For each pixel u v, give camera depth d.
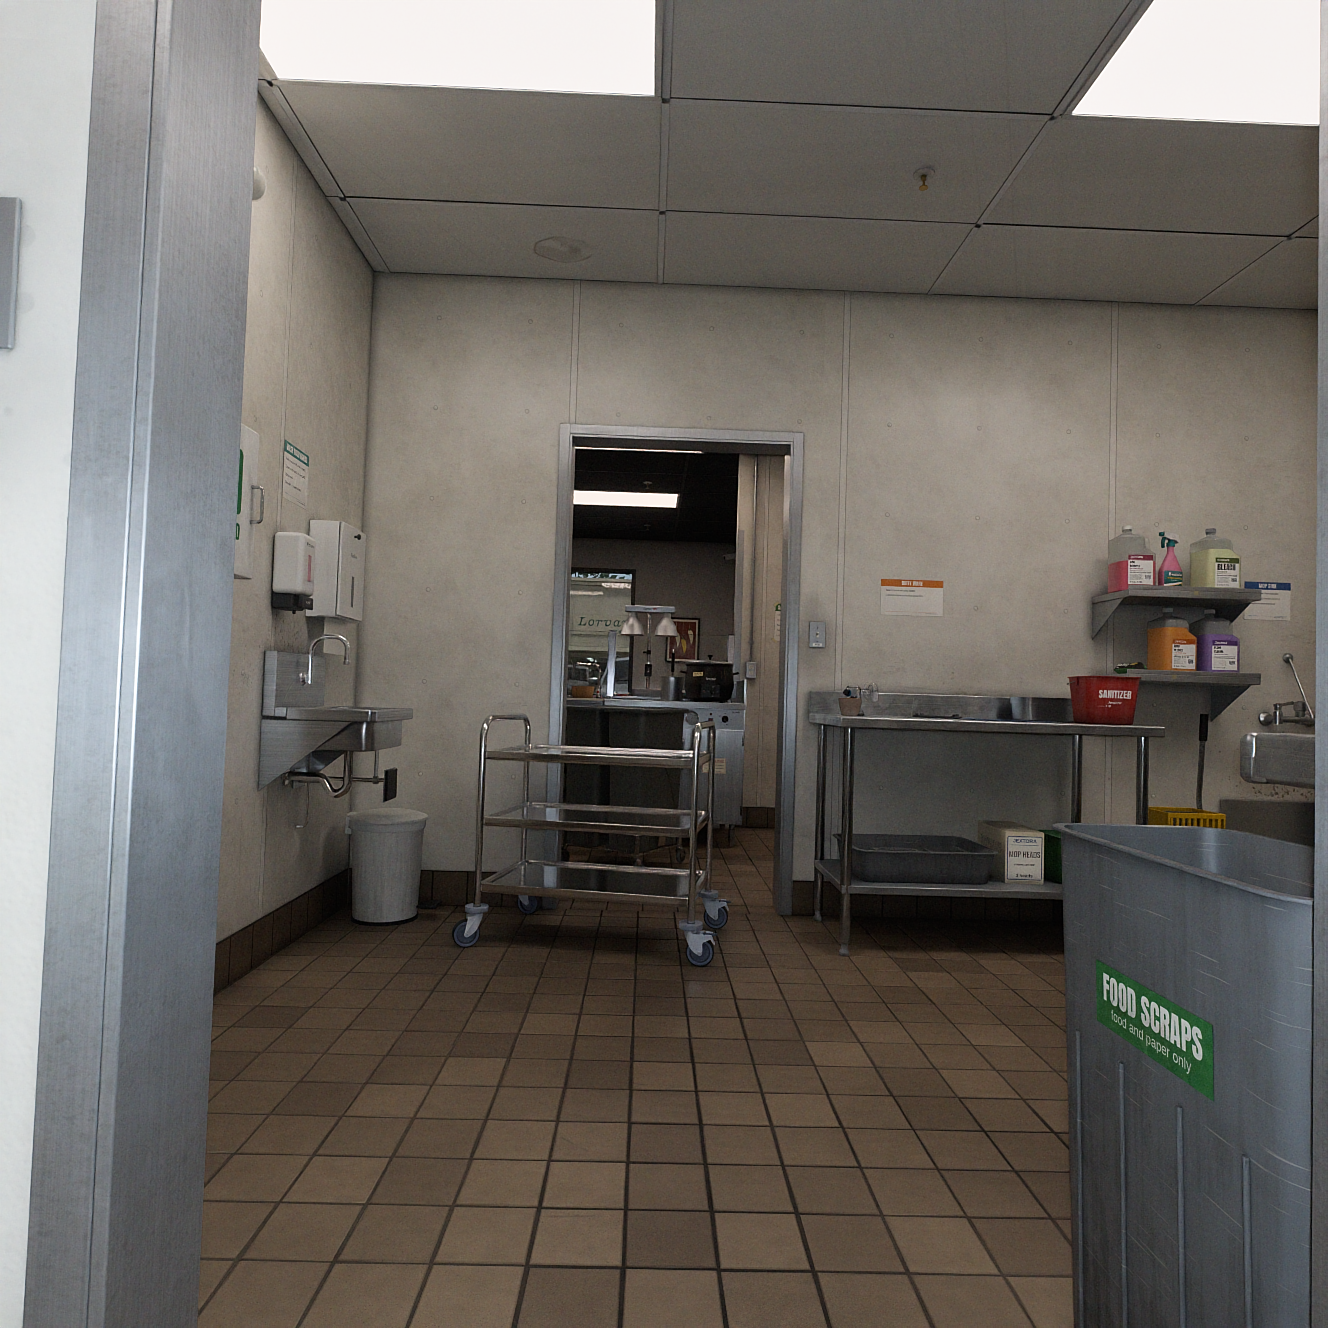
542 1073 2.098
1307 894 1.163
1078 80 2.498
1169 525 3.816
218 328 0.712
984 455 3.810
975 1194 1.638
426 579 3.746
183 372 0.662
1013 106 2.618
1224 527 3.820
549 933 3.325
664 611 5.932
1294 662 3.806
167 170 0.632
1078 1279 1.233
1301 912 0.845
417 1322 1.261
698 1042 2.318
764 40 2.387
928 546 3.792
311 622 3.212
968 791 3.760
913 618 3.780
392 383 3.771
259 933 2.841
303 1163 1.669
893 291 3.815
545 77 2.542
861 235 3.366
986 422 3.816
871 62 2.457
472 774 3.722
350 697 3.661
